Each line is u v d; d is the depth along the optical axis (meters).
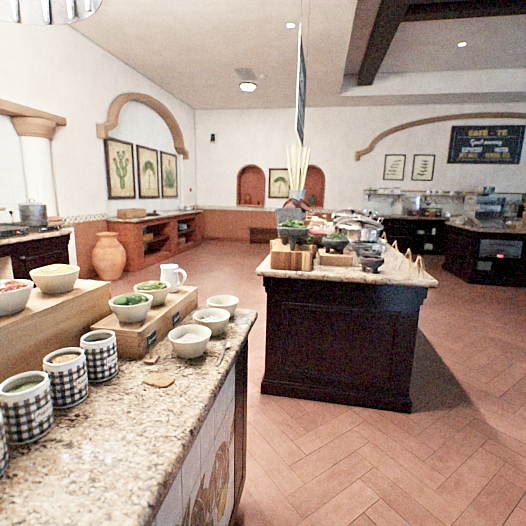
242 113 8.459
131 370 0.862
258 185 8.964
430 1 3.971
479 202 5.608
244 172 8.965
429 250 7.678
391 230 7.718
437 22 4.888
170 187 7.714
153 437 0.631
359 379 2.118
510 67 6.503
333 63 5.401
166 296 1.128
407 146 7.904
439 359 2.790
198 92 7.174
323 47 4.820
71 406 0.715
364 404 2.128
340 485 1.560
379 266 1.989
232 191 8.906
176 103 7.598
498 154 7.563
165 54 5.205
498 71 6.573
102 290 1.015
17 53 3.659
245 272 5.642
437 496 1.515
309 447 1.789
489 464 1.704
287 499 1.482
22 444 0.606
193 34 4.516
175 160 7.891
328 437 1.866
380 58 5.633
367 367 2.099
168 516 0.645
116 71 5.384
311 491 1.525
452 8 4.173
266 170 8.629
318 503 1.467
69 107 4.445
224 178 8.877
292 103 7.872
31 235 3.343
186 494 0.738
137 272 5.464
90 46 4.767
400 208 8.194
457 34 5.235
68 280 0.920
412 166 7.969
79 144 4.666
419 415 2.072
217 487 0.997
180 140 7.727
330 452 1.758
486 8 4.109
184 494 0.725
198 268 5.849
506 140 7.480
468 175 7.785
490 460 1.730
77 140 4.624
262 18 4.057
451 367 2.664
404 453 1.763
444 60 6.245
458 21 4.846
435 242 8.090
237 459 1.257
